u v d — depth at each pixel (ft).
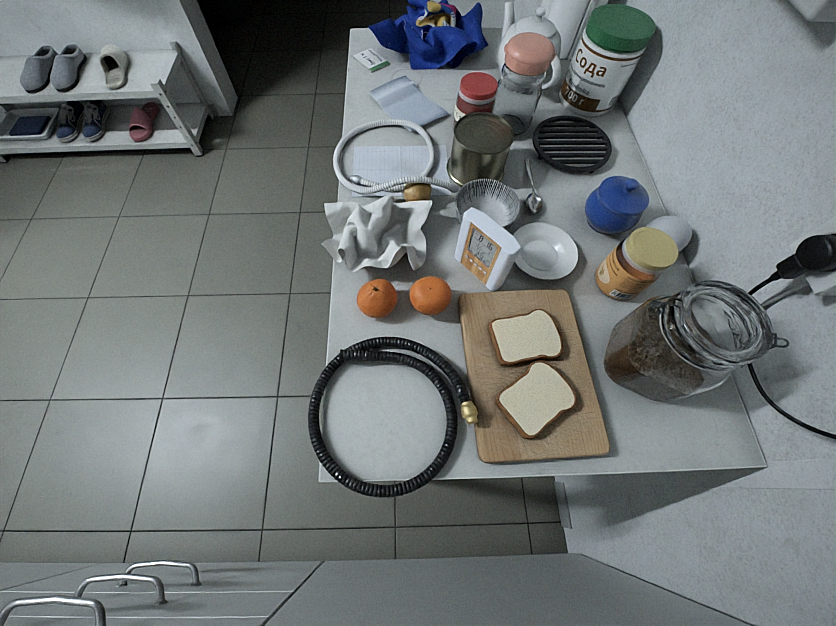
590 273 1.912
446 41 2.510
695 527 1.922
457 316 1.805
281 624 1.754
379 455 1.533
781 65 1.430
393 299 1.714
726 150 1.699
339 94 6.274
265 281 4.701
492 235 1.591
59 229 5.052
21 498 3.620
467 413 1.484
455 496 3.659
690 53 1.888
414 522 3.561
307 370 4.206
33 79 4.585
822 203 1.305
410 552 3.454
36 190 5.360
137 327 4.425
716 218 1.768
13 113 5.629
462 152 1.974
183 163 5.582
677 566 2.051
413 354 1.722
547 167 2.231
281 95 6.264
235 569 2.876
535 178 2.193
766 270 1.525
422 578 2.523
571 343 1.691
